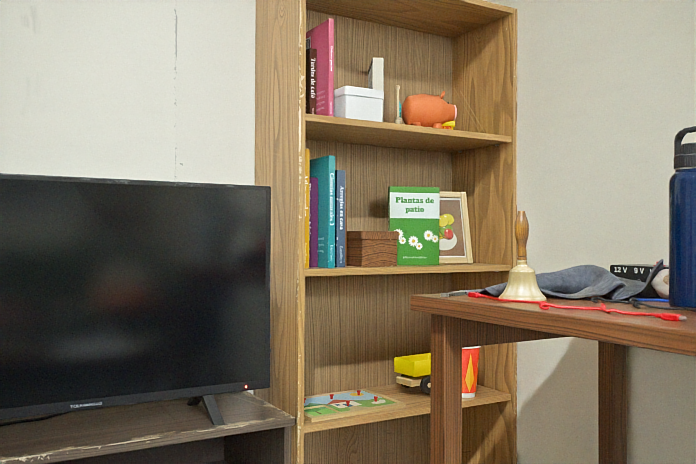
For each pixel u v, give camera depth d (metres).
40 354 1.167
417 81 1.979
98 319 1.216
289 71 1.532
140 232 1.255
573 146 1.659
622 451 1.472
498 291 1.216
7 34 1.436
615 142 1.552
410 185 1.964
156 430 1.222
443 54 2.030
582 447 1.627
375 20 1.882
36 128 1.464
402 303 1.946
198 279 1.311
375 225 1.901
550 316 0.964
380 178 1.910
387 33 1.926
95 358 1.213
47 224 1.174
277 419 1.300
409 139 1.780
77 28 1.508
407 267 1.639
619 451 1.467
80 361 1.200
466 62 1.987
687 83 1.398
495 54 1.878
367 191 1.888
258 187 1.378
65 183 1.190
